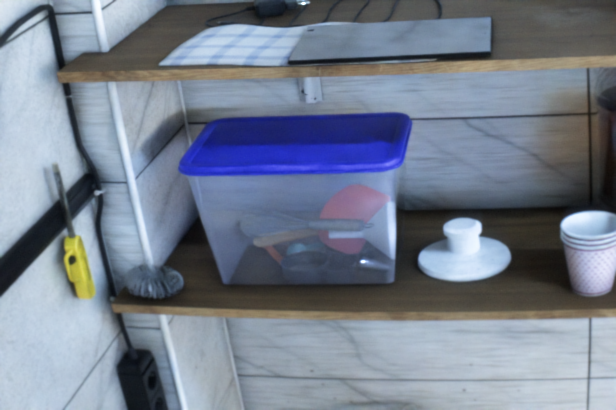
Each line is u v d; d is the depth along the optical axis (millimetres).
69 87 1637
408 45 1465
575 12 1576
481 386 1979
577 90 1763
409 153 1857
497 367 1958
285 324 2017
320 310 1577
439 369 1983
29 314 1473
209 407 1927
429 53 1421
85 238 1671
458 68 1417
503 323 1925
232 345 2058
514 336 1929
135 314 1762
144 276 1663
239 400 2095
